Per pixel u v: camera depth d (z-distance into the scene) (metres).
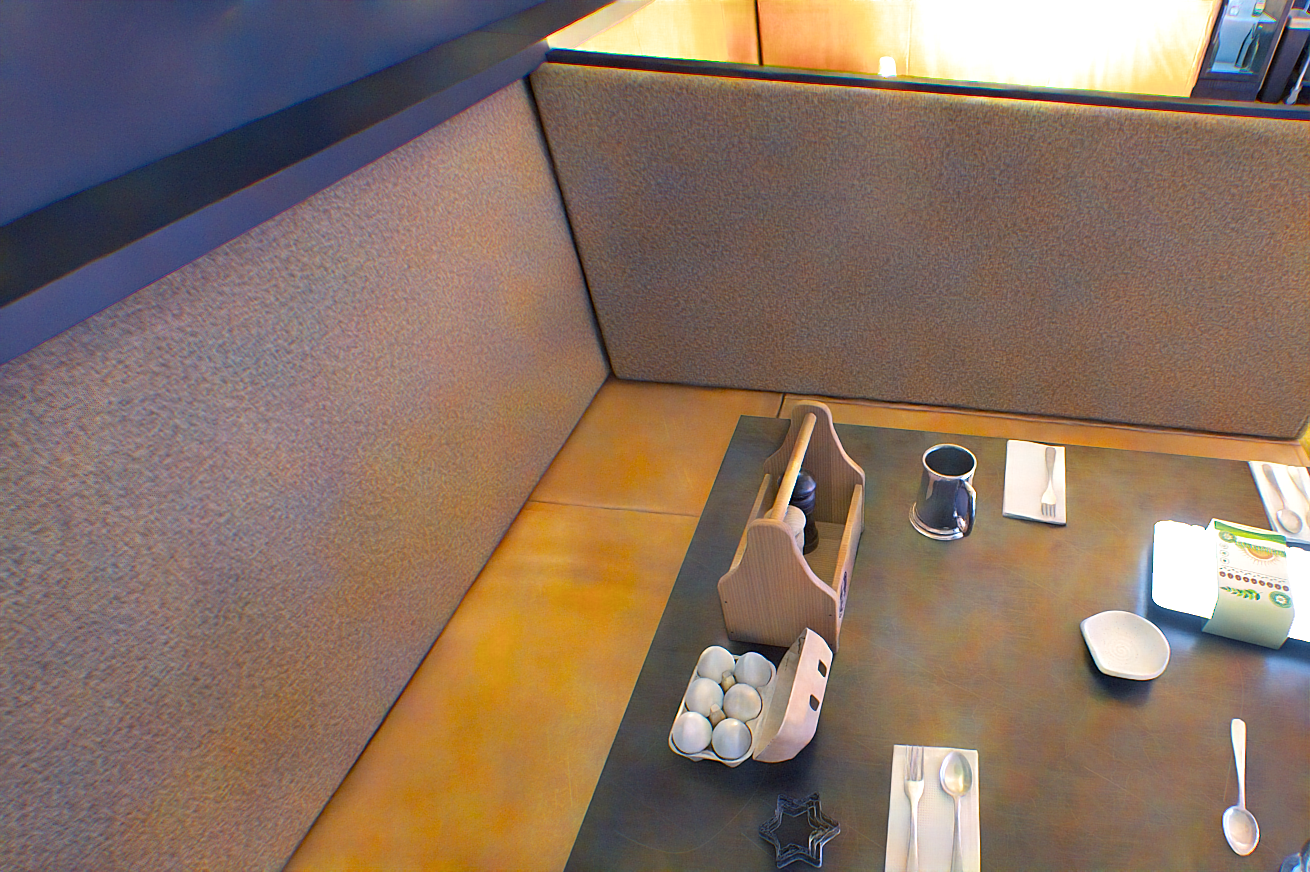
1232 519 1.175
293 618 0.961
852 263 1.572
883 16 2.832
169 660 0.808
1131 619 0.982
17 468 0.666
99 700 0.744
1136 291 1.562
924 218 1.485
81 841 0.744
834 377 1.808
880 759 0.851
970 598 1.031
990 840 0.790
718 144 1.416
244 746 0.912
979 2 2.775
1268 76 5.675
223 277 0.837
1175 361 1.684
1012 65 2.916
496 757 1.148
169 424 0.788
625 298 1.684
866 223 1.503
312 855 1.031
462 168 1.220
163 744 0.812
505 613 1.348
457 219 1.215
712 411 1.819
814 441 0.988
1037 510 1.161
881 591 1.033
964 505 1.081
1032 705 0.912
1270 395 1.730
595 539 1.490
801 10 2.841
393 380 1.100
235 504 0.866
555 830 1.072
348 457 1.027
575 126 1.414
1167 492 1.214
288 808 0.993
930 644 0.972
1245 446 1.820
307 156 0.889
